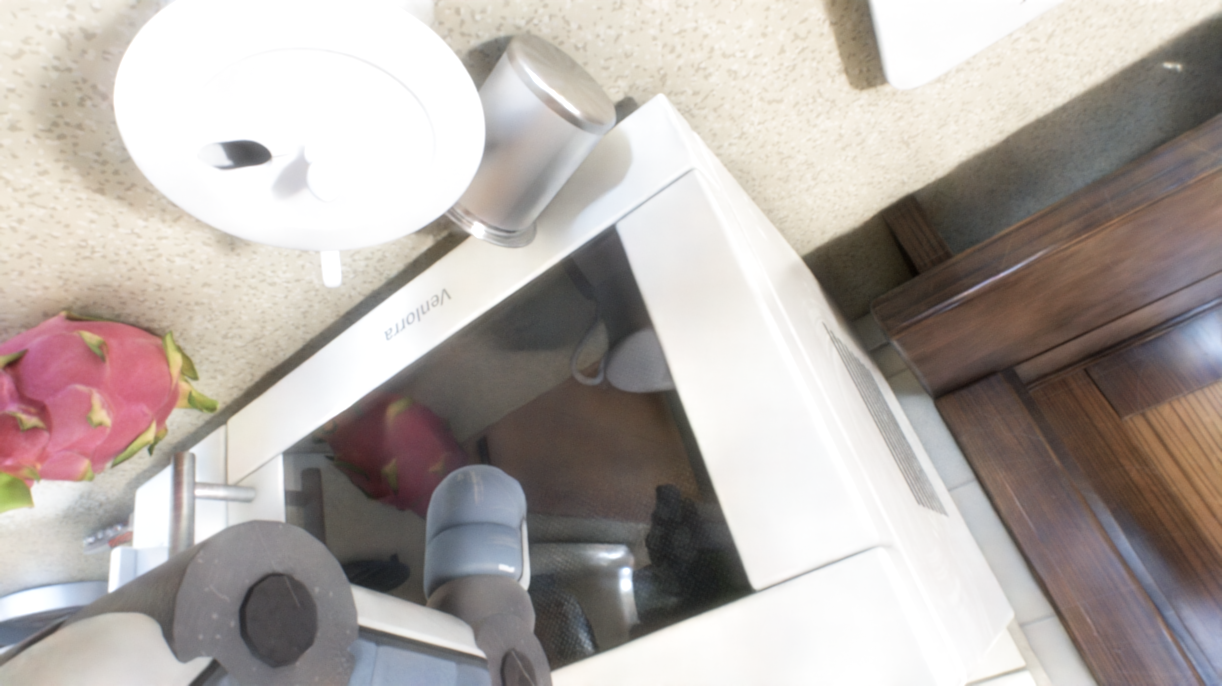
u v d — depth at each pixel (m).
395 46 0.179
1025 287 0.400
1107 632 0.455
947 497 0.478
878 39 0.308
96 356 0.298
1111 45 0.386
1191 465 0.550
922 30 0.309
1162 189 0.354
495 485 0.118
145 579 0.053
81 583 0.614
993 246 0.392
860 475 0.228
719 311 0.251
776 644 0.207
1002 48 0.362
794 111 0.356
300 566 0.058
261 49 0.169
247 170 0.201
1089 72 0.402
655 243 0.276
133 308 0.338
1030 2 0.313
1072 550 0.477
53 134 0.250
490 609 0.101
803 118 0.363
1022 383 0.540
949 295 0.398
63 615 0.662
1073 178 0.510
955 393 0.547
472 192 0.270
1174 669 0.432
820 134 0.379
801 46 0.319
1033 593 0.497
